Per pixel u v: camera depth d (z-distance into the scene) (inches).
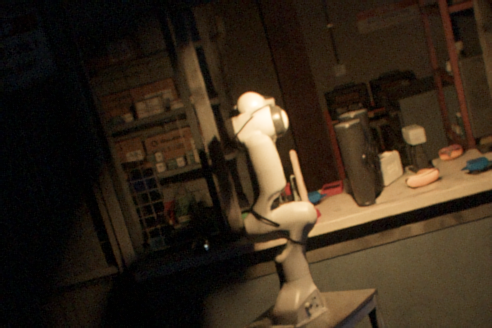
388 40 300.62
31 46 145.80
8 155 153.08
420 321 155.42
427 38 219.13
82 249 157.78
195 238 156.19
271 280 153.39
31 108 150.80
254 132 125.44
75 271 158.94
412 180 151.33
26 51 146.03
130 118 215.41
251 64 303.02
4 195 155.07
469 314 155.03
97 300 160.47
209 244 151.34
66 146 151.15
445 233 150.93
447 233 150.93
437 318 155.25
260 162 123.77
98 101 159.70
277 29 280.24
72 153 152.95
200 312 155.09
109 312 161.11
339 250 151.59
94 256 158.14
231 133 125.90
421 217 150.15
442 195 146.28
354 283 153.49
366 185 148.64
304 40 300.72
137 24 225.52
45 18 144.41
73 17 298.85
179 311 155.05
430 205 149.56
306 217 125.90
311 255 151.86
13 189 154.76
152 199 191.57
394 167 162.11
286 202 162.04
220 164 152.77
